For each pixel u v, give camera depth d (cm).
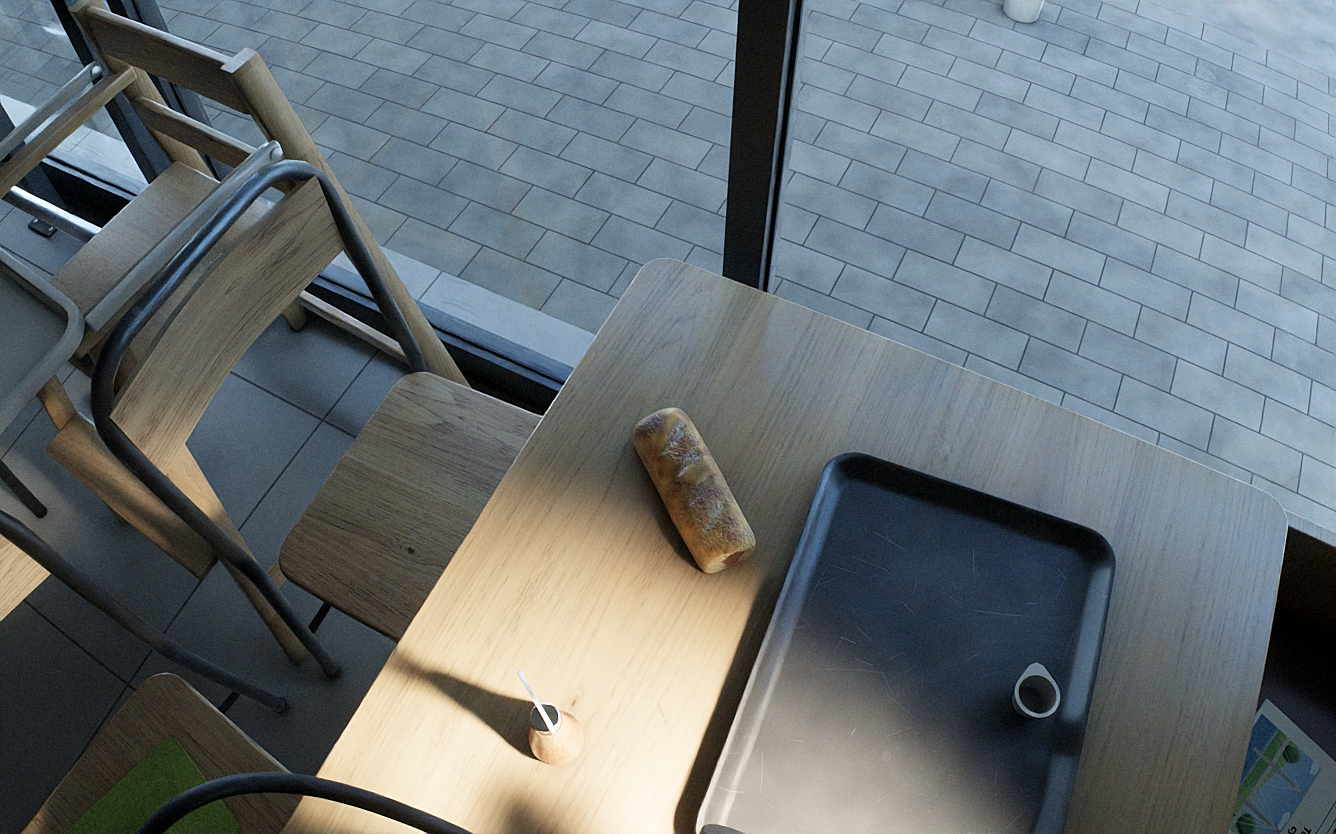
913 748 70.1
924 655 73.8
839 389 87.3
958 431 84.9
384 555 110.0
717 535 75.8
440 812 68.3
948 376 88.0
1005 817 67.1
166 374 87.6
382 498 113.8
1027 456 83.5
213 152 115.0
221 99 100.2
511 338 182.2
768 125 92.1
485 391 176.0
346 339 182.8
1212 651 73.6
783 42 82.9
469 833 28.8
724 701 72.6
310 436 171.4
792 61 86.5
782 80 86.9
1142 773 68.7
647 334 90.8
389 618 105.9
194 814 93.5
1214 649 73.6
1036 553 78.2
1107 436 84.4
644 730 71.5
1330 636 102.8
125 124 140.8
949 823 67.0
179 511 93.2
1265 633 74.2
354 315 180.4
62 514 163.1
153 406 86.8
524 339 182.0
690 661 74.3
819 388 87.4
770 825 67.3
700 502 77.3
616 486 82.4
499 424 119.1
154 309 82.5
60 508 163.8
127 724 98.8
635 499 81.8
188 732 98.6
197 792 24.1
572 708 72.5
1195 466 82.7
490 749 70.8
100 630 151.4
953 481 82.3
